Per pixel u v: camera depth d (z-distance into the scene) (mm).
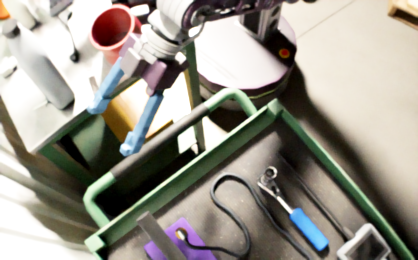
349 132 1687
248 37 1581
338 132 1688
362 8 1963
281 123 764
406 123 1695
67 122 762
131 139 580
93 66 806
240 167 733
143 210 710
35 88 793
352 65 1818
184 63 601
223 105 1679
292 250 672
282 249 674
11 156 783
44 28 857
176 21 492
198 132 1424
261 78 1505
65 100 748
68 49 827
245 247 678
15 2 752
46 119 763
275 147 746
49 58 629
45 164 1073
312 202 703
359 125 1698
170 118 1321
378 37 1885
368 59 1831
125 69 524
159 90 552
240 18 1557
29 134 752
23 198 670
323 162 733
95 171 1469
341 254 638
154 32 507
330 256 664
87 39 835
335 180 717
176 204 711
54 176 1057
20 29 571
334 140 1675
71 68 807
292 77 1798
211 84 1531
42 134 751
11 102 783
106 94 616
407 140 1662
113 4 802
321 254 666
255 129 763
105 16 755
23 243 540
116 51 734
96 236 658
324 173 723
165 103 1566
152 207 712
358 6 1968
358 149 1655
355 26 1912
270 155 740
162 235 524
